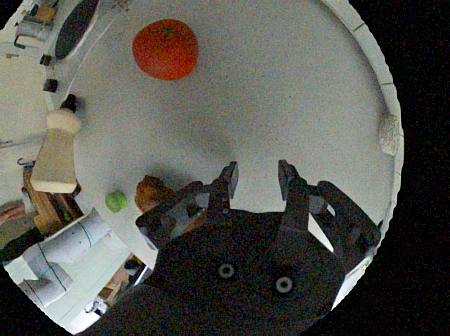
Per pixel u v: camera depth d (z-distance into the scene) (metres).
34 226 0.726
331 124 0.096
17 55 0.271
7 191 0.596
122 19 0.142
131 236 0.207
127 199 0.189
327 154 0.103
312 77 0.095
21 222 0.602
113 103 0.167
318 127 0.103
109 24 0.146
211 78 0.128
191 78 0.133
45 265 0.168
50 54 0.211
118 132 0.171
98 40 0.159
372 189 0.072
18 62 0.317
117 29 0.147
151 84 0.147
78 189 1.515
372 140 0.070
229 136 0.133
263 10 0.093
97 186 0.207
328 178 0.105
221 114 0.132
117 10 0.137
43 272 0.143
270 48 0.104
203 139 0.141
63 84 0.196
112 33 0.150
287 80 0.106
